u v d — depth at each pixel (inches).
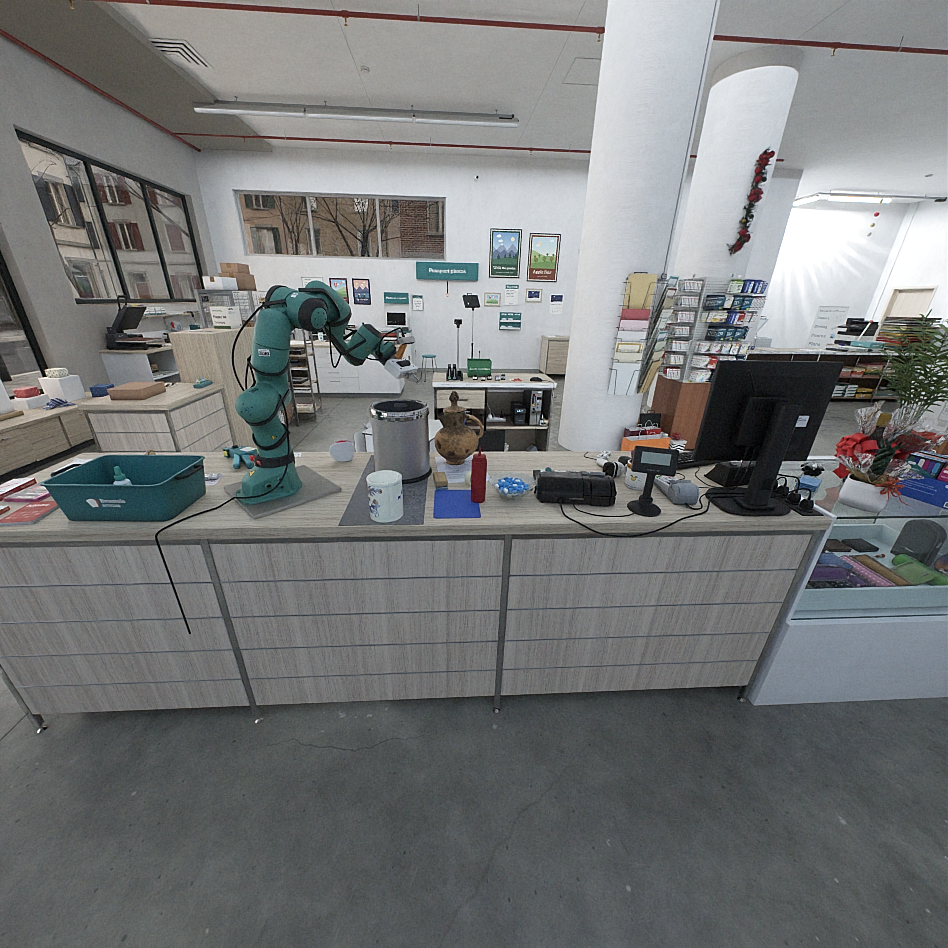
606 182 144.82
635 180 139.76
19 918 44.64
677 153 137.48
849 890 48.12
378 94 218.79
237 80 207.47
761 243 345.79
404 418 58.46
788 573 59.17
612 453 77.27
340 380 268.85
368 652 60.68
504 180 316.47
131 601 54.32
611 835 52.62
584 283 162.07
